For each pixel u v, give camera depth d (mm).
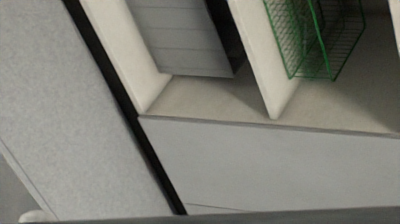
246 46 2252
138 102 2561
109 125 2671
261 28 2287
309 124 2401
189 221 50
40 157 2401
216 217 51
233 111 2515
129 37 2480
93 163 2622
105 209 2706
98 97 2604
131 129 2780
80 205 2589
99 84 2600
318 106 2455
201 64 2545
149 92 2606
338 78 2537
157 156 2858
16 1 2242
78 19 2444
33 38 2317
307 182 2569
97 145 2629
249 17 2218
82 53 2510
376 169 2415
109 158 2692
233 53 2747
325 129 2381
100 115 2624
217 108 2542
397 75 2492
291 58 2481
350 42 2665
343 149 2393
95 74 2577
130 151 2790
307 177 2549
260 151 2523
